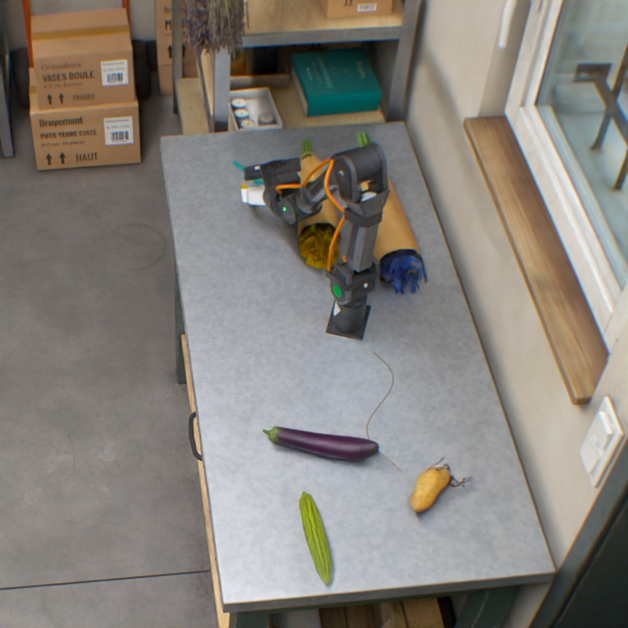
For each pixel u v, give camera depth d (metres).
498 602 2.197
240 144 2.752
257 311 2.426
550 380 2.051
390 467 2.184
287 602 2.034
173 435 3.294
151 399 3.373
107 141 3.899
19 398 3.382
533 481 2.182
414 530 2.100
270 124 2.923
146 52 4.058
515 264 2.177
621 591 2.025
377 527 2.105
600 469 1.842
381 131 2.778
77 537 3.096
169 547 3.074
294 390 2.298
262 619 2.155
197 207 2.620
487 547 2.076
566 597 2.034
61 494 3.179
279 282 2.475
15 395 3.389
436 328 2.392
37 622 2.946
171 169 2.700
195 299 2.448
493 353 2.354
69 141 3.885
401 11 2.660
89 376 3.428
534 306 2.097
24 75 4.024
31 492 3.184
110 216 3.841
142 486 3.191
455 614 2.794
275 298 2.447
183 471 3.220
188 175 2.687
